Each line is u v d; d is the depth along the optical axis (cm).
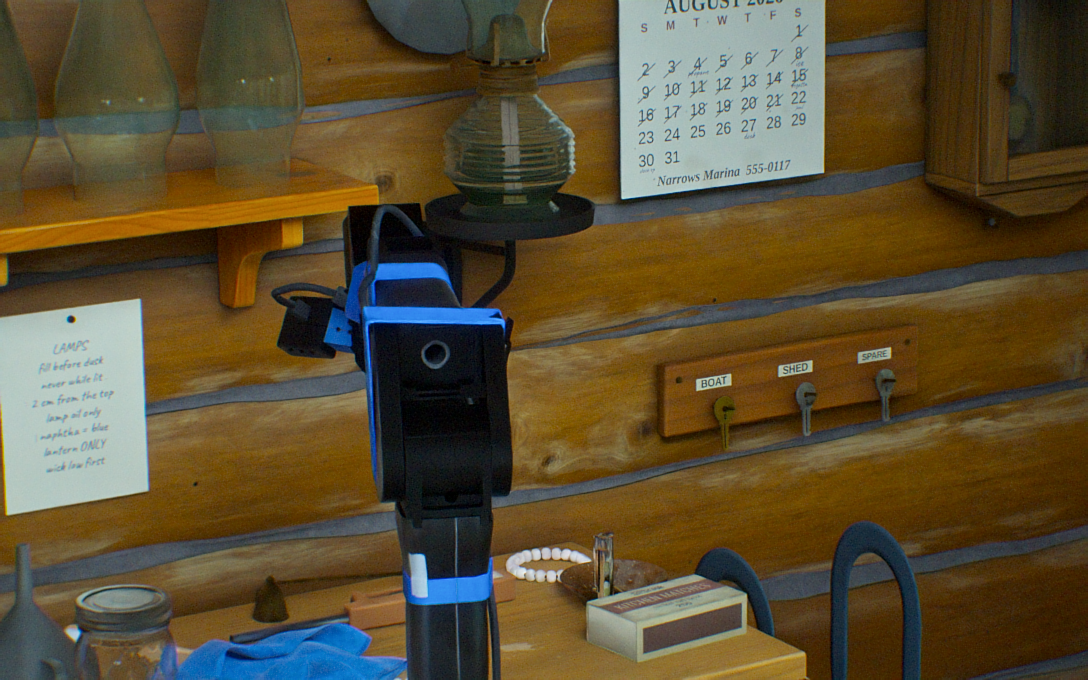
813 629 325.4
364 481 294.3
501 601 287.7
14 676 266.7
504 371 215.3
